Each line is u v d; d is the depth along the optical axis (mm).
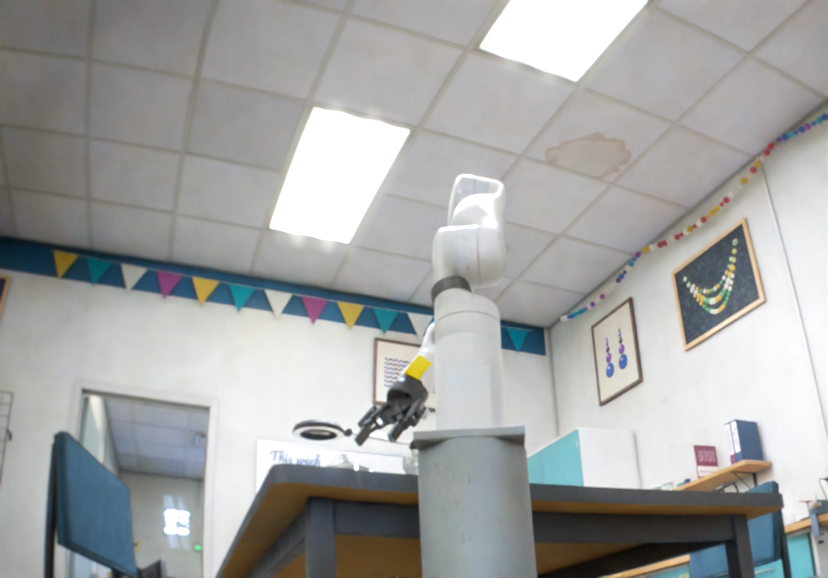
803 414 3529
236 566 1611
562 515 1214
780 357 3716
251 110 3168
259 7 2588
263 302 4576
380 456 4657
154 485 7592
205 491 3889
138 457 7028
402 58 3055
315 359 4656
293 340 4611
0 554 2952
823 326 3489
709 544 1478
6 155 2907
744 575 1377
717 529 1394
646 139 3822
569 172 4027
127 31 2475
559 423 5548
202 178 3557
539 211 4359
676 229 4621
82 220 3626
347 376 4748
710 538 1375
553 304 5502
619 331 4994
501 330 5617
